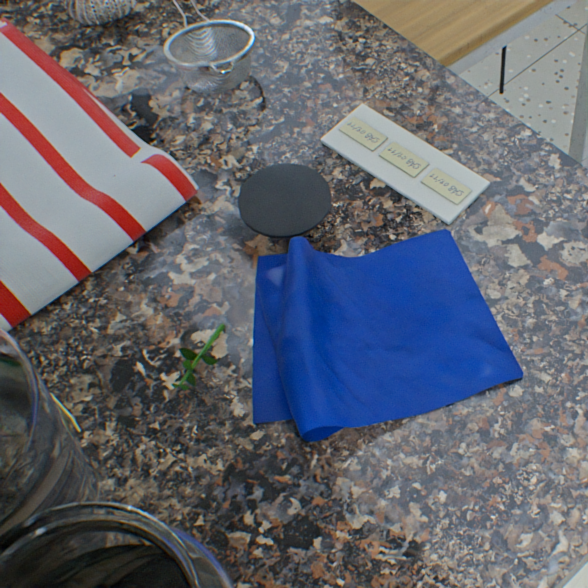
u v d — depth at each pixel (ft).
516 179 2.803
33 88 2.908
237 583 2.207
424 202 2.738
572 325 2.564
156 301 2.575
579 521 2.297
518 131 2.893
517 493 2.329
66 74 2.942
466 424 2.416
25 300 2.515
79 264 2.575
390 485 2.332
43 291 2.533
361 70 3.004
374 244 2.680
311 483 2.331
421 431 2.404
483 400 2.450
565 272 2.647
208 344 2.476
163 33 3.068
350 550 2.251
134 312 2.557
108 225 2.611
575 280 2.634
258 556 2.239
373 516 2.293
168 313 2.557
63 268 2.558
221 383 2.458
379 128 2.871
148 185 2.655
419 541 2.265
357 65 3.014
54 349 2.497
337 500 2.311
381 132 2.863
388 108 2.928
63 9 3.115
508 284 2.624
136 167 2.711
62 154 2.784
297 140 2.859
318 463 2.357
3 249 2.582
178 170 2.682
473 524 2.288
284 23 3.100
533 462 2.369
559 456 2.379
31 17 3.095
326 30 3.088
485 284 2.622
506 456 2.376
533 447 2.389
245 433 2.392
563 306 2.593
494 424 2.418
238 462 2.353
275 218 2.605
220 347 2.510
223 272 2.624
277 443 2.380
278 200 2.635
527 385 2.473
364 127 2.865
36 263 2.544
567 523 2.294
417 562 2.240
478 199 2.764
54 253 2.563
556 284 2.627
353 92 2.958
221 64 2.806
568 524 2.293
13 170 2.758
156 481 2.325
